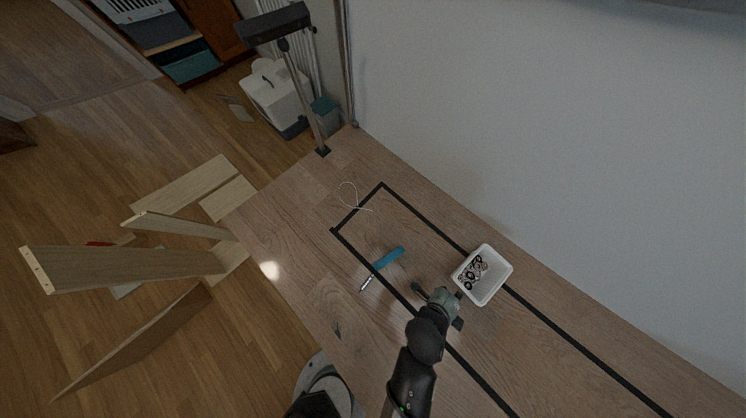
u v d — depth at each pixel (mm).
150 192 1604
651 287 478
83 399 1162
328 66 1473
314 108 1582
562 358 562
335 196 736
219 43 1950
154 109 1927
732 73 252
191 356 1207
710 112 274
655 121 298
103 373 1054
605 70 292
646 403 541
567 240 523
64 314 1301
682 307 472
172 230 931
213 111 1945
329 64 1447
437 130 557
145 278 909
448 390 527
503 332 578
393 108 626
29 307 1320
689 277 418
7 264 1409
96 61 2116
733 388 555
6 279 1378
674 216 361
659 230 387
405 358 329
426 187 757
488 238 682
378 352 552
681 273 421
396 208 720
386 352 552
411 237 678
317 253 653
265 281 1355
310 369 1141
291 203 722
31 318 1299
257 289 1336
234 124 1891
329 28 1205
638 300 525
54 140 1762
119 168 1680
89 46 2185
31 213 1532
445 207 725
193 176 1641
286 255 649
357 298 602
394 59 500
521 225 593
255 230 681
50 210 1541
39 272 718
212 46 1924
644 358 573
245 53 2203
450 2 351
